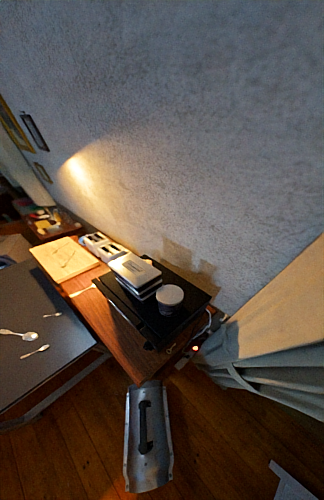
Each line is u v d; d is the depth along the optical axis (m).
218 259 0.665
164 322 0.637
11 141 1.640
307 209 0.354
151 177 0.625
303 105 0.268
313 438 1.120
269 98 0.288
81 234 1.958
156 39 0.344
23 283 1.318
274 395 0.639
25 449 1.067
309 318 0.313
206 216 0.562
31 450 1.064
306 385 0.400
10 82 0.912
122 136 0.591
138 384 0.680
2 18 0.624
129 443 0.921
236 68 0.292
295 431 1.144
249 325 0.577
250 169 0.379
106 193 0.984
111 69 0.455
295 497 0.828
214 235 0.594
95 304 0.966
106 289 0.759
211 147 0.407
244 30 0.260
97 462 1.030
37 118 0.970
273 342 0.412
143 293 0.630
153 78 0.396
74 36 0.468
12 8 0.558
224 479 0.987
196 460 1.041
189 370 1.416
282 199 0.374
